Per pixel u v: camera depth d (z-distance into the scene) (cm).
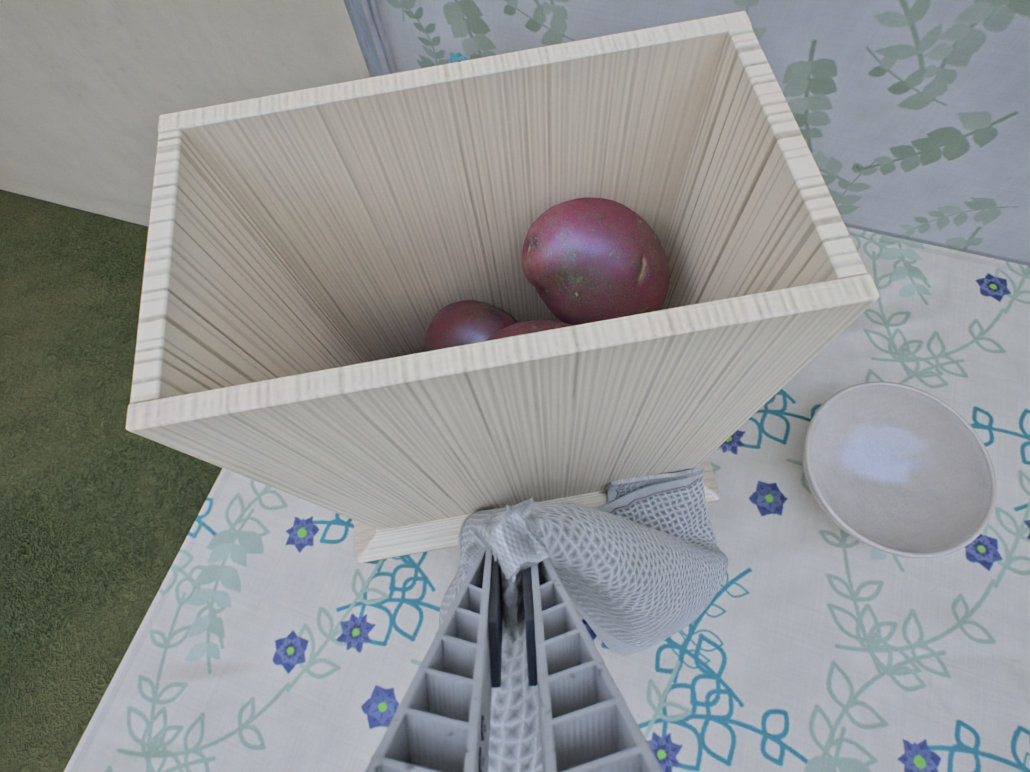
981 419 47.3
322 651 44.2
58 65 98.8
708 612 43.3
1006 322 50.4
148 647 45.2
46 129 121.3
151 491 126.1
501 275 38.3
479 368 18.7
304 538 47.5
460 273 37.3
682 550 31.3
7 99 114.8
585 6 43.7
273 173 26.9
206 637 45.1
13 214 159.4
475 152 27.7
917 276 52.7
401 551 45.9
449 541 45.8
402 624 44.5
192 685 43.9
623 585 21.8
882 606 42.6
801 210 20.6
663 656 42.4
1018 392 48.0
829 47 40.5
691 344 19.7
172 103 98.7
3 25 93.3
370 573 46.1
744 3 39.7
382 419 21.7
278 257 32.0
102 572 120.2
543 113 26.2
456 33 49.8
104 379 137.6
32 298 148.1
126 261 150.5
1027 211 47.2
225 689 43.6
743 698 41.0
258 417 19.5
